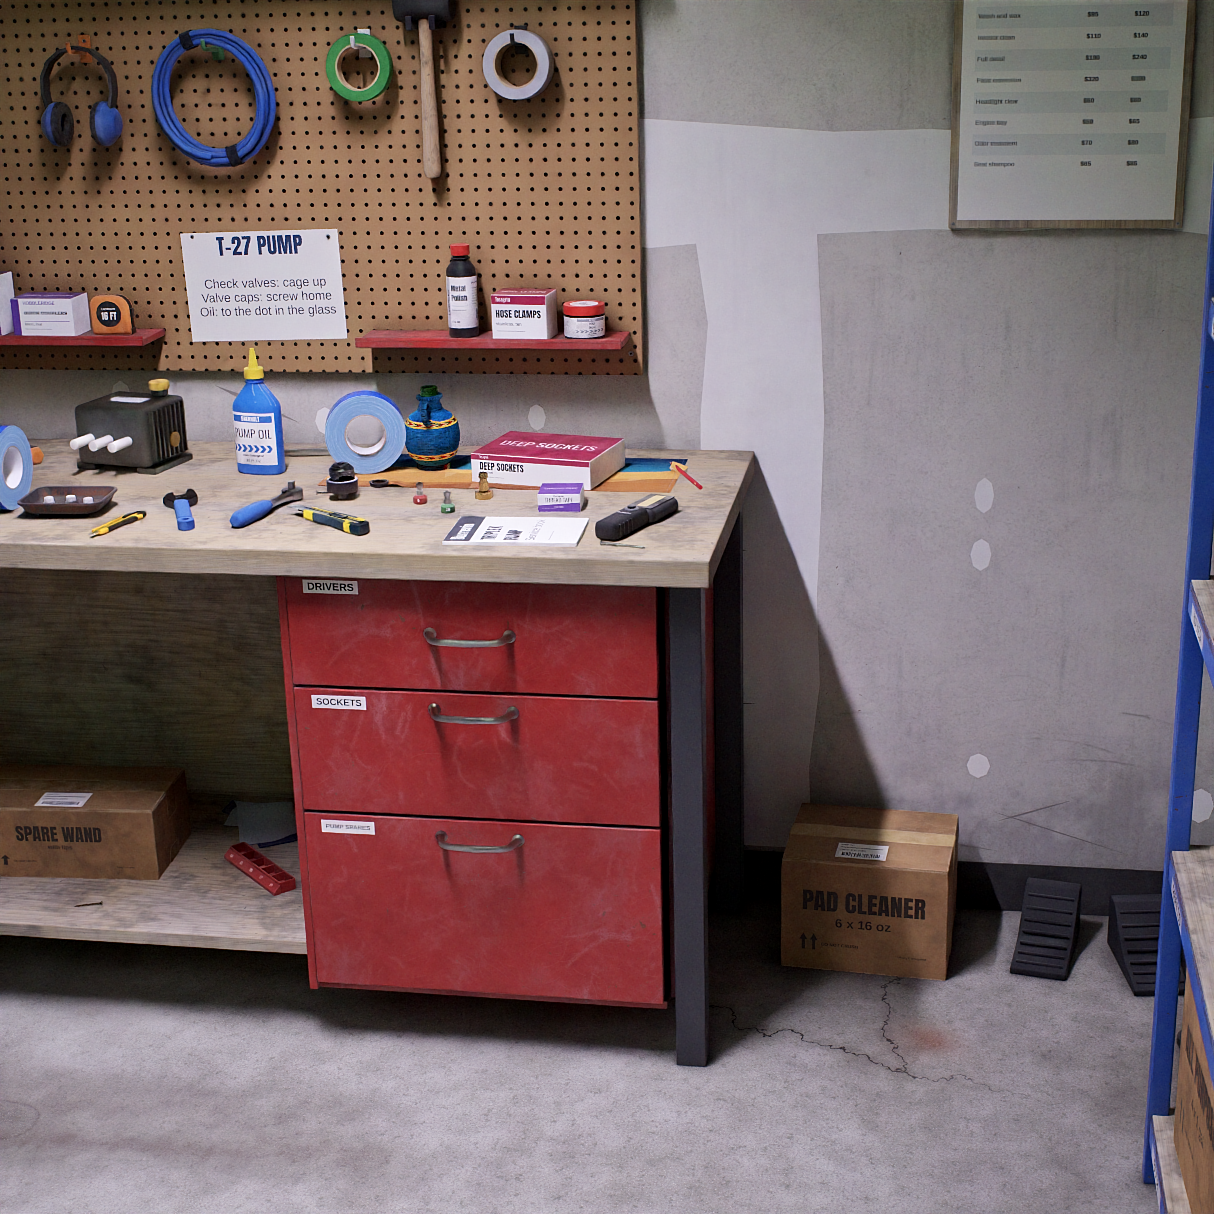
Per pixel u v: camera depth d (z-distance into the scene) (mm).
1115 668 3602
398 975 3319
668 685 3134
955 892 3704
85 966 3671
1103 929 3706
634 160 3434
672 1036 3384
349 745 3197
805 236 3449
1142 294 3383
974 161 3347
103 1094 3255
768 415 3562
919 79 3333
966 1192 2940
